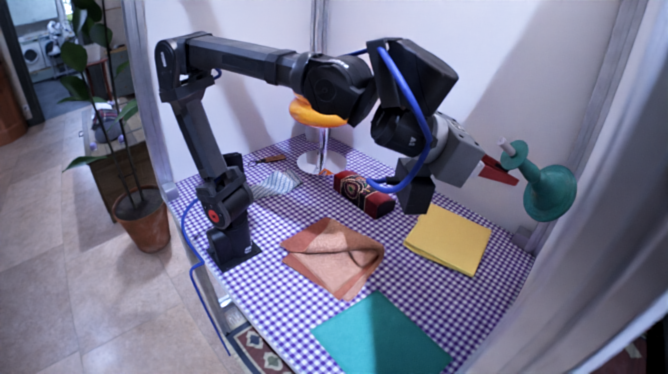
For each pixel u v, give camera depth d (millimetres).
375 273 601
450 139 326
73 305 1182
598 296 87
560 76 494
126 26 503
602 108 426
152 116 646
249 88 859
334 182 816
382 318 513
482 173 356
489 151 686
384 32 765
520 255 646
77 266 1391
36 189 1944
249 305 518
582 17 413
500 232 713
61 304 1168
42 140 2738
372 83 304
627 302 73
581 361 92
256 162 913
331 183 854
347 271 588
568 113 509
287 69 336
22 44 4893
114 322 1164
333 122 761
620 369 1004
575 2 410
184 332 1202
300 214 739
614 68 389
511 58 557
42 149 2547
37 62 5349
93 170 1496
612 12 370
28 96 2923
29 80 2866
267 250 636
